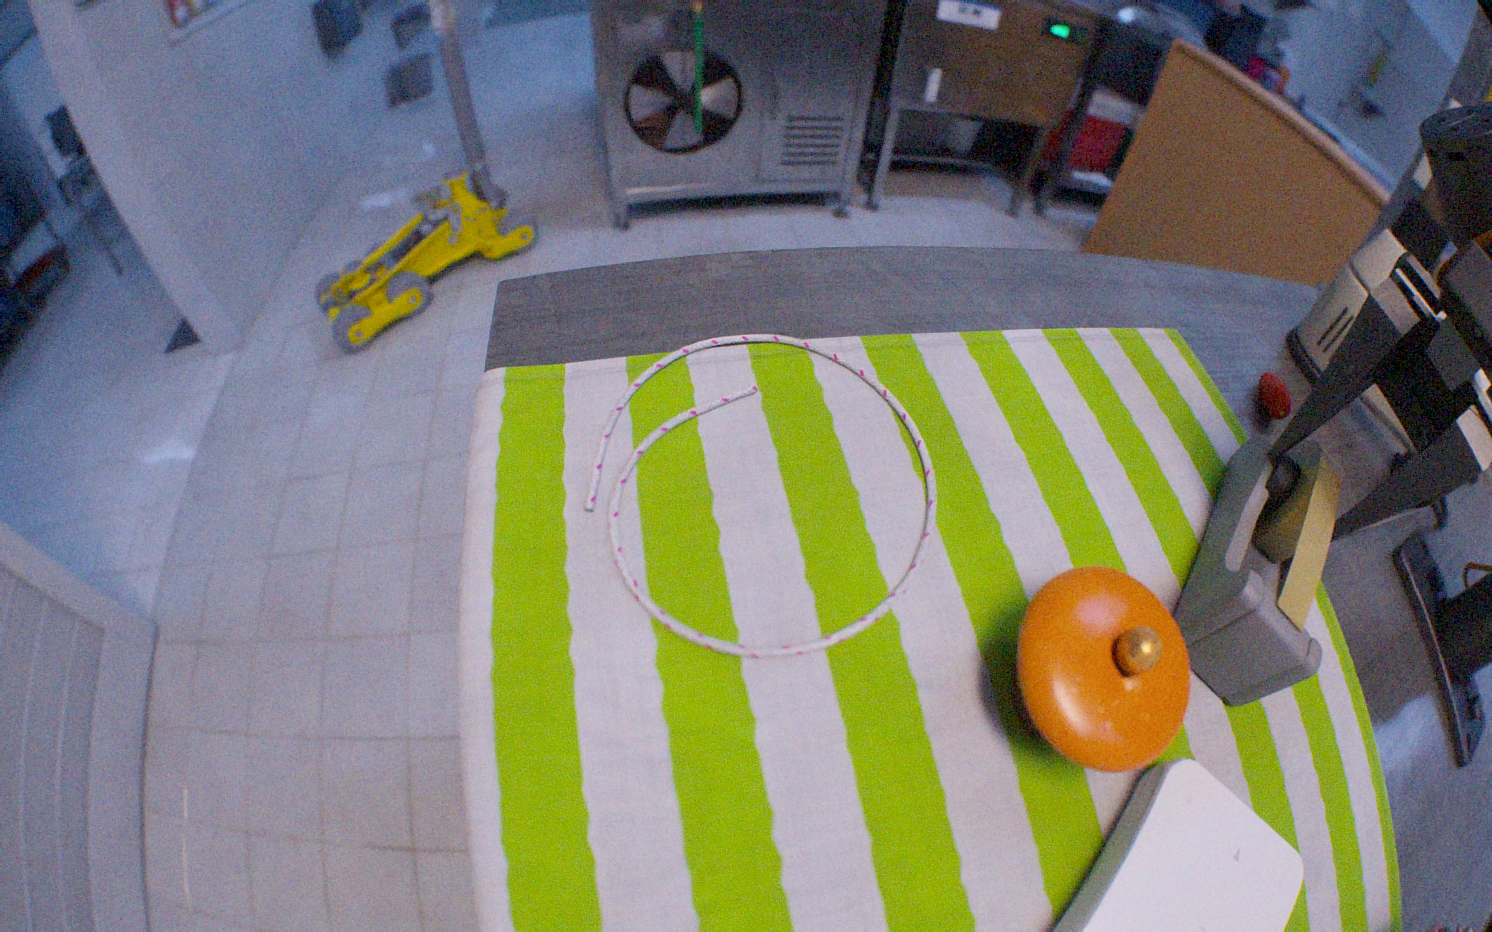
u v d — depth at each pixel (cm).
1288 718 17.7
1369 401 27.7
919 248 34.5
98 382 131.2
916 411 26.7
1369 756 15.6
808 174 160.5
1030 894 15.1
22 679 42.4
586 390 26.5
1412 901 9.4
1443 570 21.9
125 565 95.1
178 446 116.8
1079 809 16.7
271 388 129.1
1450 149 7.6
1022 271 34.2
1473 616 14.8
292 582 99.5
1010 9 116.7
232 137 119.6
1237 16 138.2
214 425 121.4
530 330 28.8
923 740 18.5
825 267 32.6
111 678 67.9
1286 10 131.2
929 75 136.0
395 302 134.7
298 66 149.3
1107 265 36.1
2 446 111.1
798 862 16.1
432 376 131.9
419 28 239.5
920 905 15.2
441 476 116.1
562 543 22.2
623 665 19.7
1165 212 135.2
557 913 14.6
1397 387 14.8
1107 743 14.4
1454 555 22.7
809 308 30.4
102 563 94.0
